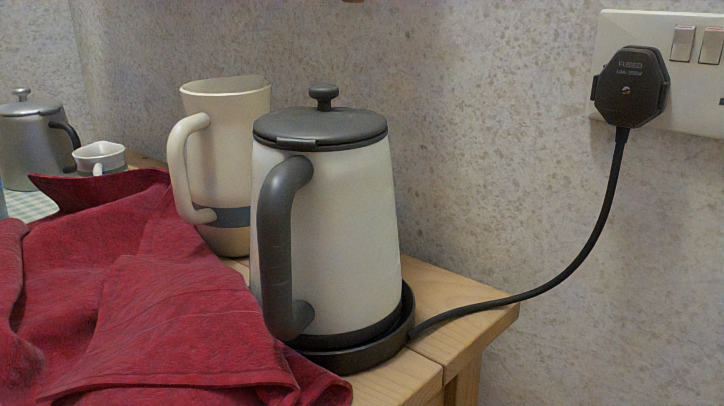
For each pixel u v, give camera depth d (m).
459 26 0.534
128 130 1.045
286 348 0.423
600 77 0.435
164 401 0.374
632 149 0.464
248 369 0.392
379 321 0.457
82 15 1.031
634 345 0.513
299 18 0.670
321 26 0.651
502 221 0.567
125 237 0.623
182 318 0.432
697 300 0.465
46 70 1.054
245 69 0.765
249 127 0.576
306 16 0.662
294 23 0.678
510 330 0.600
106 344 0.451
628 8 0.435
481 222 0.584
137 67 0.955
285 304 0.375
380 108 0.628
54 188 0.665
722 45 0.394
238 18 0.744
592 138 0.483
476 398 0.604
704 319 0.466
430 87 0.576
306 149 0.397
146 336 0.432
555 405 0.591
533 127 0.515
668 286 0.477
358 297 0.438
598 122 0.475
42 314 0.470
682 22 0.406
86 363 0.433
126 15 0.929
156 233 0.623
